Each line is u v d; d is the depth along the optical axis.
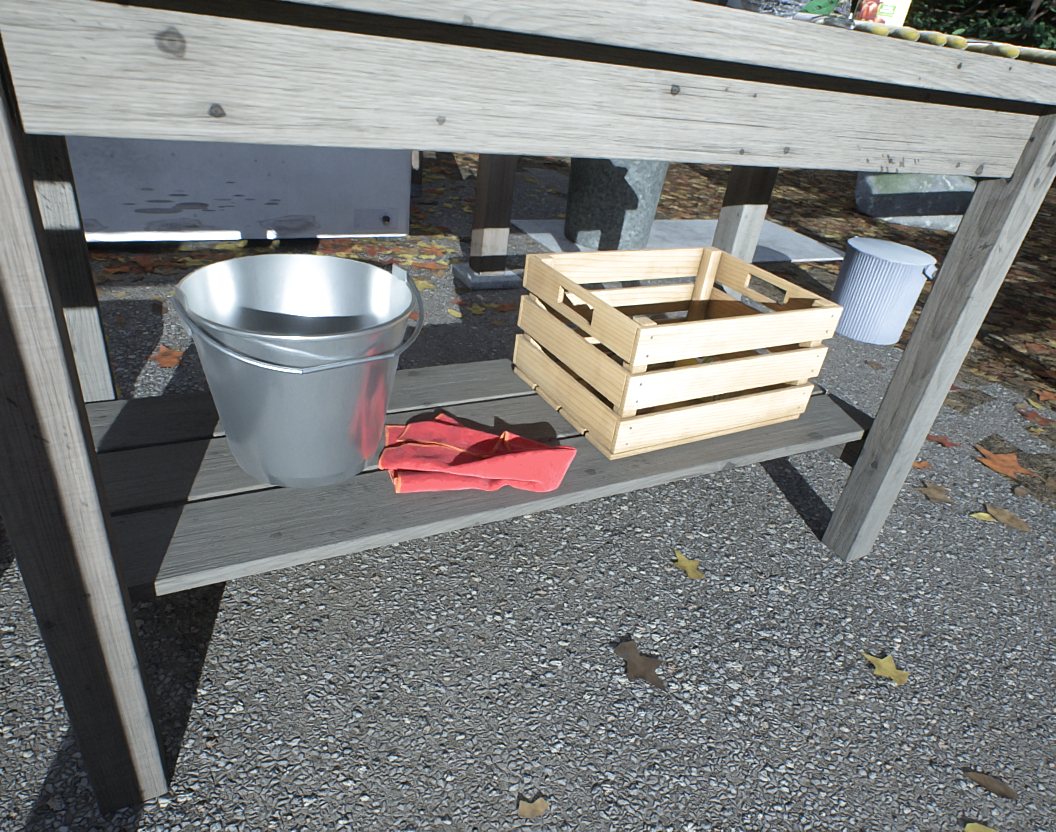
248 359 0.713
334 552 0.790
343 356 0.756
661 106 0.634
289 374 0.747
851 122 0.752
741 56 0.593
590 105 0.601
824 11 1.110
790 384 1.162
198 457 0.888
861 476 1.215
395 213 2.408
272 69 0.478
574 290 1.008
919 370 1.094
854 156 0.780
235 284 0.888
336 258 0.931
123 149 1.951
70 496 0.543
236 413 0.796
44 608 0.581
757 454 1.085
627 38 0.537
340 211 2.319
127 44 0.435
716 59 0.585
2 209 0.432
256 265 0.902
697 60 0.627
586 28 0.518
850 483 1.237
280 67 0.479
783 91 0.689
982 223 0.981
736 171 1.360
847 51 0.643
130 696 0.670
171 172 2.034
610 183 2.592
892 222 4.097
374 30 0.495
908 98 0.774
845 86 0.723
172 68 0.452
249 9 0.455
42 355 0.484
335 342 0.739
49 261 0.494
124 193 2.006
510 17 0.489
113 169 1.964
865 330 2.258
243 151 2.093
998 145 0.890
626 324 0.919
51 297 0.472
